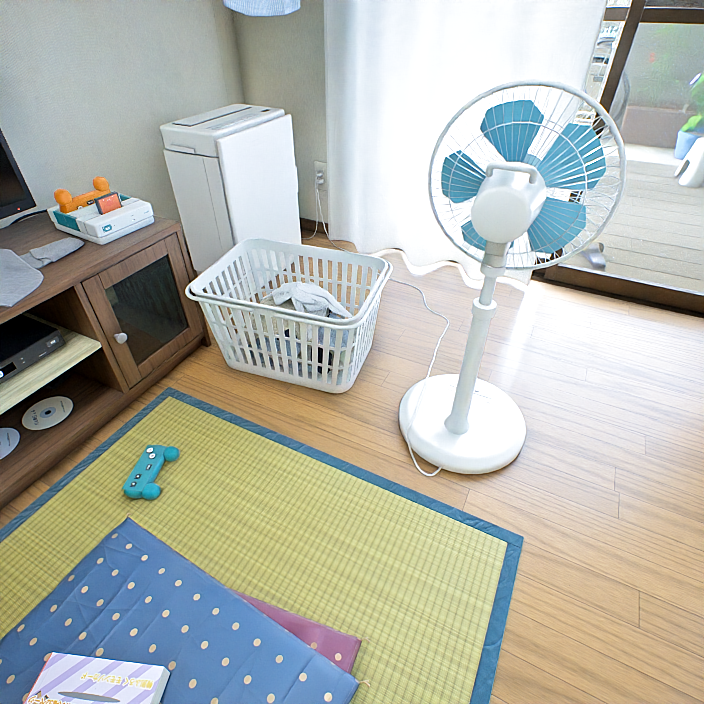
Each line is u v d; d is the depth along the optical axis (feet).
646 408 4.160
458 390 3.507
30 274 3.225
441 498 3.429
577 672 2.559
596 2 4.026
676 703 2.448
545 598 2.868
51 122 4.196
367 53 5.316
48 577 2.957
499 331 5.089
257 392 4.325
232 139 4.470
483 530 3.210
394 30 4.846
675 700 2.458
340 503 3.380
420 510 3.335
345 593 2.879
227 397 4.273
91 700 1.988
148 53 4.865
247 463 3.664
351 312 4.860
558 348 4.850
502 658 2.612
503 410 3.943
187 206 5.037
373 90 5.105
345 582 2.932
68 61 4.176
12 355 3.218
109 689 2.017
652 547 3.129
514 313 5.370
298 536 3.177
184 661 2.191
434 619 2.760
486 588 2.903
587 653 2.632
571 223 2.715
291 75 5.854
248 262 5.292
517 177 2.381
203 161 4.556
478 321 3.045
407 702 2.440
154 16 4.804
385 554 3.077
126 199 3.965
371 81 5.049
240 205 4.868
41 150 4.188
